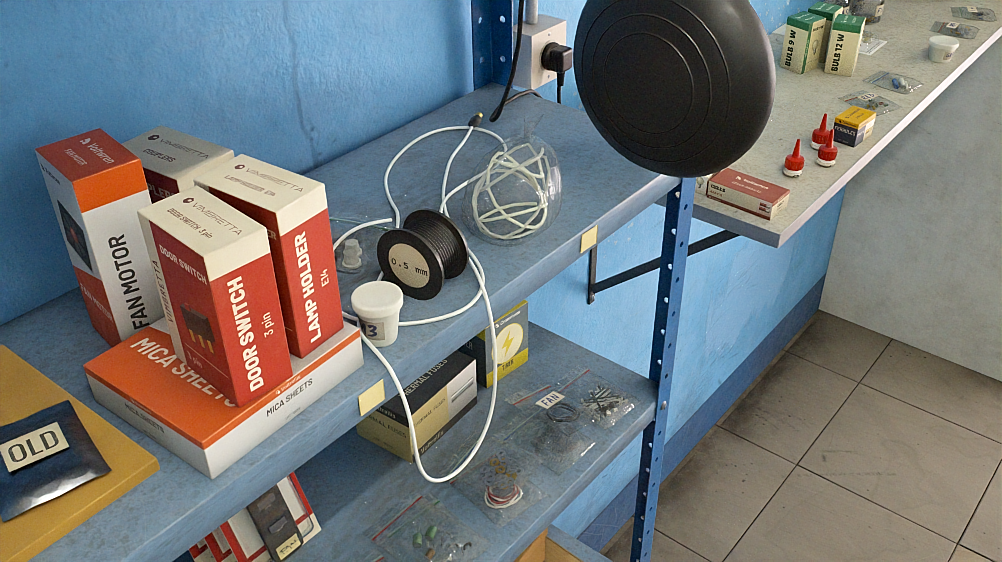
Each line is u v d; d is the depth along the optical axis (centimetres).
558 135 105.8
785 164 138.1
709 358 228.9
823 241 270.2
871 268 274.3
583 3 132.1
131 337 70.8
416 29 107.7
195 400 64.9
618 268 171.4
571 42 133.2
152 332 71.2
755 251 226.8
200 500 62.2
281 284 65.1
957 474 235.7
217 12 86.3
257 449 66.0
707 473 236.9
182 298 62.6
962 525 222.4
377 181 97.5
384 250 79.5
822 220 261.8
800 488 232.5
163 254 61.6
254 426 65.3
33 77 75.2
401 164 100.5
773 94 78.6
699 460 240.7
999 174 238.5
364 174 98.8
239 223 60.2
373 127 108.0
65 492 60.8
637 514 139.8
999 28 187.7
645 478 134.8
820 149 139.8
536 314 153.7
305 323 67.4
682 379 219.2
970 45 180.6
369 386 71.8
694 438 242.3
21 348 75.5
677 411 224.6
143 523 60.7
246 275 60.1
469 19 114.3
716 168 83.9
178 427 62.9
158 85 84.3
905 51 178.3
